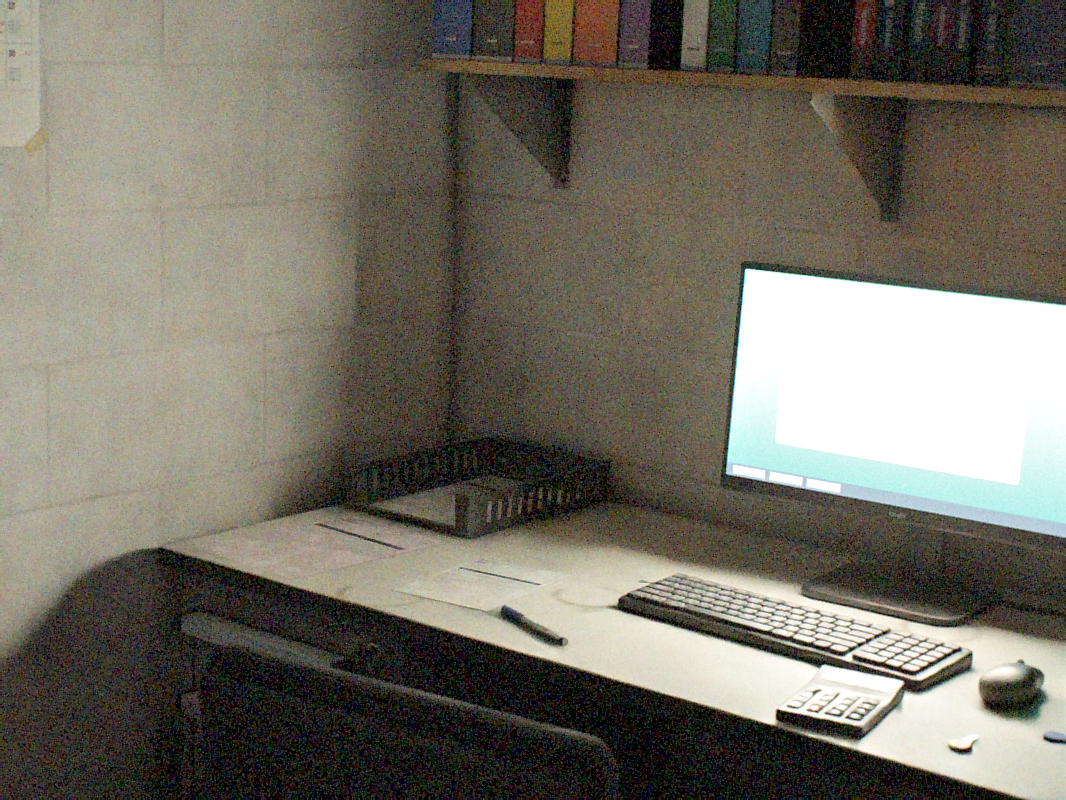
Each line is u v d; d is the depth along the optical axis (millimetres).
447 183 3114
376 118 2959
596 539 2760
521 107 2885
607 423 2996
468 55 2749
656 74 2535
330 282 2932
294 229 2854
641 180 2899
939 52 2338
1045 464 2363
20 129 2438
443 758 1562
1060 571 2549
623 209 2926
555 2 2640
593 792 1523
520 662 2238
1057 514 2358
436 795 1575
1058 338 2344
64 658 2627
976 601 2482
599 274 2970
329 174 2895
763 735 2035
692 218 2849
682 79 2511
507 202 3068
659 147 2871
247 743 1683
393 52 2967
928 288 2440
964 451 2424
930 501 2455
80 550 2621
